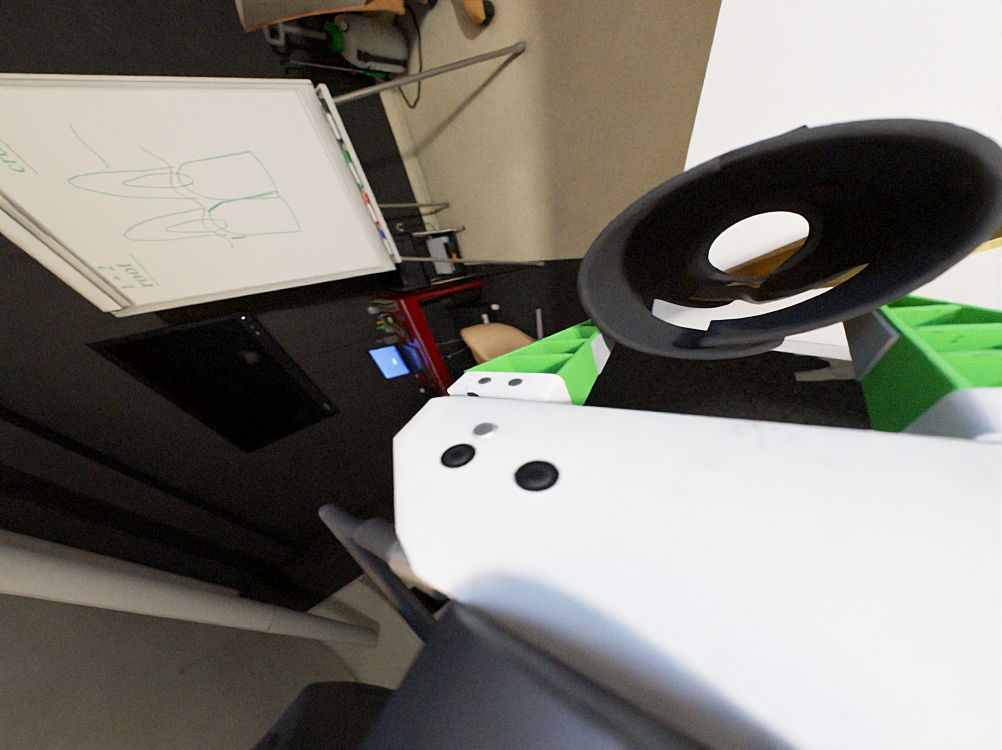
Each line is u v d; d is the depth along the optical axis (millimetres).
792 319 87
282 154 1029
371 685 72
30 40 1036
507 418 67
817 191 109
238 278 1173
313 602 2752
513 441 61
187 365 1611
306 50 1419
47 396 1443
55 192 877
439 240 2060
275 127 986
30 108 785
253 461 2188
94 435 1609
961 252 55
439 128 1647
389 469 3061
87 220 932
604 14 968
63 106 803
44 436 1433
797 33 328
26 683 1147
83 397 1517
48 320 1339
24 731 1055
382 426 2747
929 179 62
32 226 886
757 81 365
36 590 1004
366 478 2930
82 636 1402
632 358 1787
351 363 2284
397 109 1727
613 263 105
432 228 2168
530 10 1082
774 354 1274
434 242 2111
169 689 1520
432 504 53
